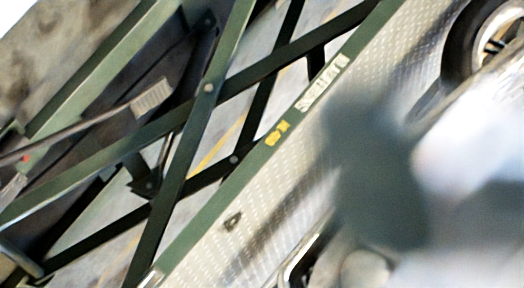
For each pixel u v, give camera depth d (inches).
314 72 91.81
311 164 89.24
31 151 77.20
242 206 79.78
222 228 79.15
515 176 3.20
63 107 85.58
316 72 92.05
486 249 3.25
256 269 98.12
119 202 113.24
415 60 96.32
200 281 83.96
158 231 81.65
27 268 97.64
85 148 94.98
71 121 88.40
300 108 78.66
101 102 93.80
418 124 3.72
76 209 103.36
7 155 77.08
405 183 3.78
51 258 102.21
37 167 91.69
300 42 87.15
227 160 103.02
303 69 136.56
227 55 85.94
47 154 91.65
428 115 3.72
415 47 92.95
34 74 80.98
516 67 83.93
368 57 81.94
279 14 116.32
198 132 83.99
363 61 81.48
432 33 94.90
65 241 104.35
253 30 109.32
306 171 89.39
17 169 85.97
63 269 112.43
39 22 76.75
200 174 102.93
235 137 131.59
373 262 4.85
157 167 93.66
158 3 87.53
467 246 3.73
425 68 102.24
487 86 83.83
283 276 83.10
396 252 4.63
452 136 3.52
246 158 77.93
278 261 104.05
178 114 86.54
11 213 85.70
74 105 86.96
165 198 82.49
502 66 83.76
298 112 78.58
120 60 88.56
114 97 95.33
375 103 3.93
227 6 103.07
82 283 120.11
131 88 94.11
